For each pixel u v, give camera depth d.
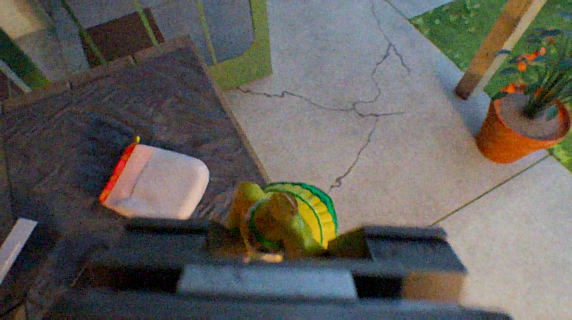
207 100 0.661
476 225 1.381
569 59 1.023
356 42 1.923
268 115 1.680
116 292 0.079
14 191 0.572
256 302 0.071
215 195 0.561
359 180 1.494
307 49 1.903
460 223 1.387
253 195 0.184
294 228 0.144
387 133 1.613
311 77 1.798
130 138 0.620
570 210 1.404
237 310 0.069
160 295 0.079
